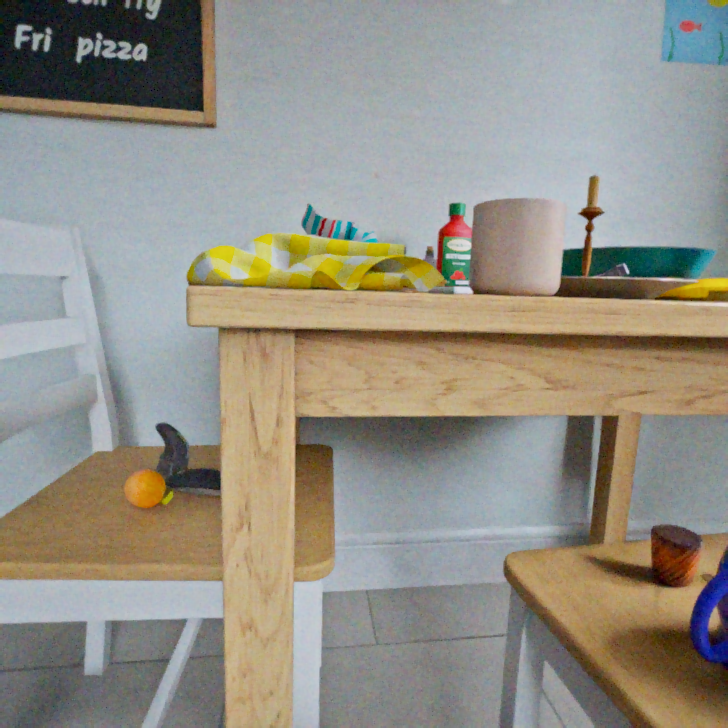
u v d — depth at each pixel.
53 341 0.710
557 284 0.403
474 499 1.191
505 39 1.022
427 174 1.047
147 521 0.583
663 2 1.054
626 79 1.070
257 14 0.952
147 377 1.038
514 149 1.063
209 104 0.944
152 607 0.514
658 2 1.052
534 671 0.520
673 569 0.475
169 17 0.917
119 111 0.925
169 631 1.014
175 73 0.934
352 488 1.143
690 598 0.466
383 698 0.864
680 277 0.816
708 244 1.163
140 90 0.931
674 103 1.094
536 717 0.531
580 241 1.118
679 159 1.118
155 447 0.848
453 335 0.409
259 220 1.016
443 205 1.062
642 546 0.561
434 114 1.028
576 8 1.031
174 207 0.989
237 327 0.347
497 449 1.177
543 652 0.481
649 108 1.088
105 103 0.927
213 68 0.936
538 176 1.080
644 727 0.333
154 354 1.032
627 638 0.408
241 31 0.953
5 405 0.589
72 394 0.738
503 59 1.028
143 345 1.026
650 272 0.805
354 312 0.355
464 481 1.180
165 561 0.500
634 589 0.477
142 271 1.001
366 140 1.018
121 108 0.925
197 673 0.906
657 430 1.229
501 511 1.207
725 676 0.370
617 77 1.067
